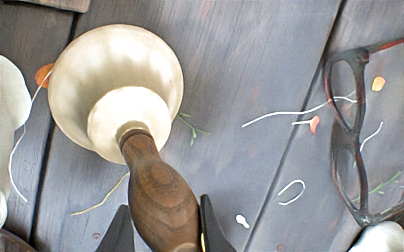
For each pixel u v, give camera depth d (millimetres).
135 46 278
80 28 280
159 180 185
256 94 332
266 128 346
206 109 326
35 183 314
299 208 388
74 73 273
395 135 385
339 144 371
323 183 384
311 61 333
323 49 332
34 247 336
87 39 275
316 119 350
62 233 336
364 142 378
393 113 374
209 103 325
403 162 401
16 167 305
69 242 341
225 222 373
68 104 277
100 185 328
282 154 360
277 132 350
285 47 323
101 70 264
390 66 354
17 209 318
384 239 404
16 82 270
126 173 330
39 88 285
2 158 210
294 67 331
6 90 259
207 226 168
